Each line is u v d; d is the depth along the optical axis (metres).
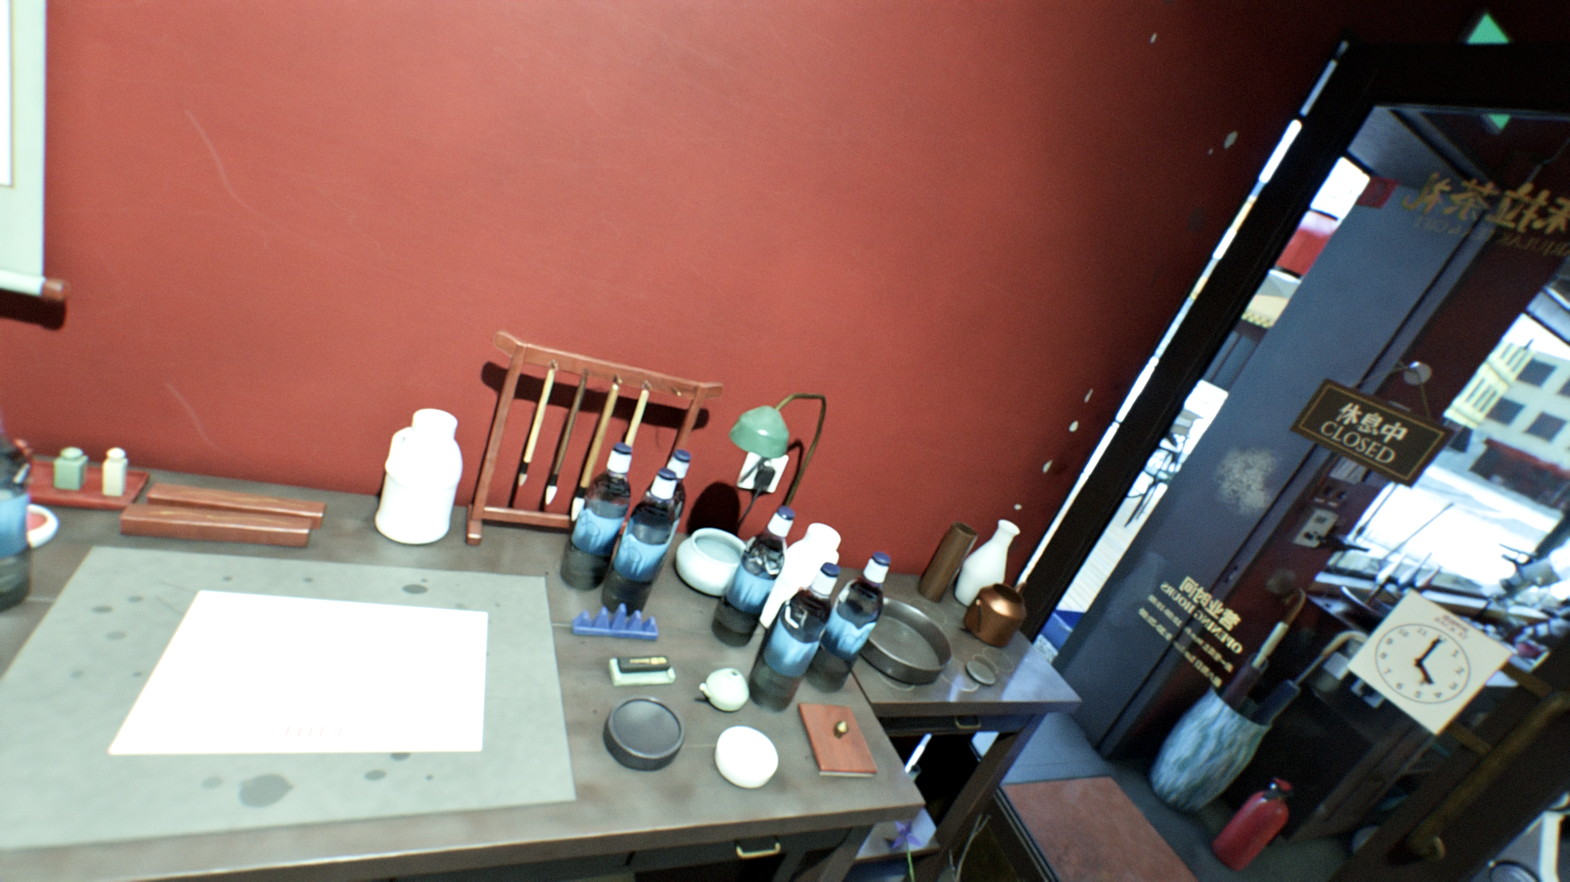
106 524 0.910
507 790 0.793
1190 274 1.611
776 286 1.253
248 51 0.854
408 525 1.080
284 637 0.857
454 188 1.001
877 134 1.188
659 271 1.164
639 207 1.105
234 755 0.715
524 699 0.913
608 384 1.227
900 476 1.583
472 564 1.108
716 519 1.453
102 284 0.910
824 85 1.118
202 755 0.703
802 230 1.221
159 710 0.725
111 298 0.920
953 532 1.615
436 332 1.084
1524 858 2.460
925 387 1.487
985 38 1.176
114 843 0.615
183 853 0.627
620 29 0.983
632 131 1.050
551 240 1.081
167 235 0.910
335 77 0.896
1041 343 1.546
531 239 1.070
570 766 0.852
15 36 0.755
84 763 0.657
